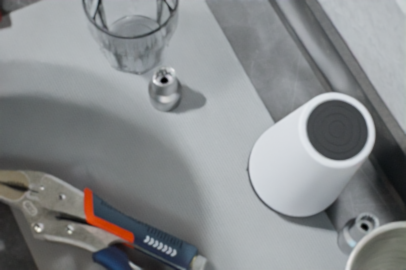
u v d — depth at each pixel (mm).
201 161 1081
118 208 1062
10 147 1084
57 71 1115
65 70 1116
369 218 1024
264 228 1057
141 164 1079
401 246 939
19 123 1094
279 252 1048
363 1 976
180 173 1077
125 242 1044
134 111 1100
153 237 1030
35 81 1111
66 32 1132
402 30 928
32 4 1148
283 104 1110
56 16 1138
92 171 1076
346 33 1045
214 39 1131
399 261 967
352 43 1042
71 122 1095
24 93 1106
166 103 1083
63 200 1046
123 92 1108
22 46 1125
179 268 1036
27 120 1095
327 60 1084
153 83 1071
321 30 1062
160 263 1043
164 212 1062
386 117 1025
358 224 1026
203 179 1075
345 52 1049
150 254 1042
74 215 1053
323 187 972
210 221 1059
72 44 1127
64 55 1122
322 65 1103
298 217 1045
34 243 1048
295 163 956
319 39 1078
